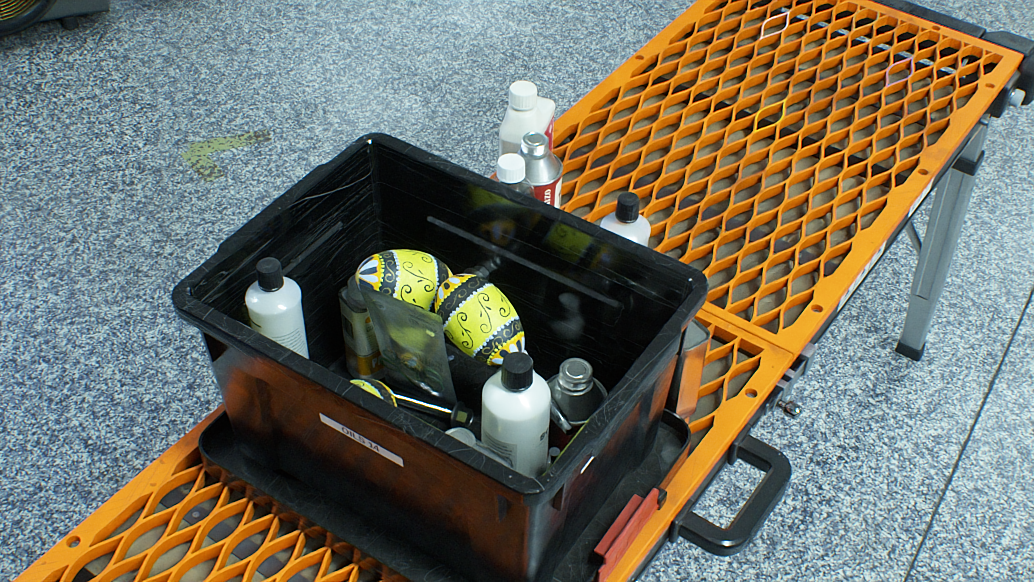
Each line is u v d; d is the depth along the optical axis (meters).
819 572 1.987
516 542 0.958
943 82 1.654
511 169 1.279
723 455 1.228
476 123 2.817
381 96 2.883
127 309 2.374
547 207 1.099
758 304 1.372
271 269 1.011
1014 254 2.539
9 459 2.114
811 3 1.779
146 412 2.194
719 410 1.230
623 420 0.954
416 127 2.801
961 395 2.262
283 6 3.150
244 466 1.157
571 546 1.087
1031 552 2.023
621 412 0.940
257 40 3.038
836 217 1.480
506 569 0.997
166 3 3.149
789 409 1.269
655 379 0.985
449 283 1.089
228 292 1.067
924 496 2.099
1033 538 2.043
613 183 1.483
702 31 1.759
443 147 2.752
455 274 1.197
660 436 1.193
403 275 1.103
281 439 1.101
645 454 1.153
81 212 2.571
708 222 1.435
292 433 1.080
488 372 1.237
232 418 1.118
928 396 2.259
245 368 1.035
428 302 1.118
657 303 1.075
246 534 1.127
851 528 2.049
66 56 2.972
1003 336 2.371
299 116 2.822
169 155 2.711
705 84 1.636
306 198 1.113
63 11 3.014
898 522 2.060
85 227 2.538
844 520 2.060
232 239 1.060
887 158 1.563
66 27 3.048
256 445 1.126
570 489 0.967
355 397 0.937
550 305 1.145
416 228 1.201
